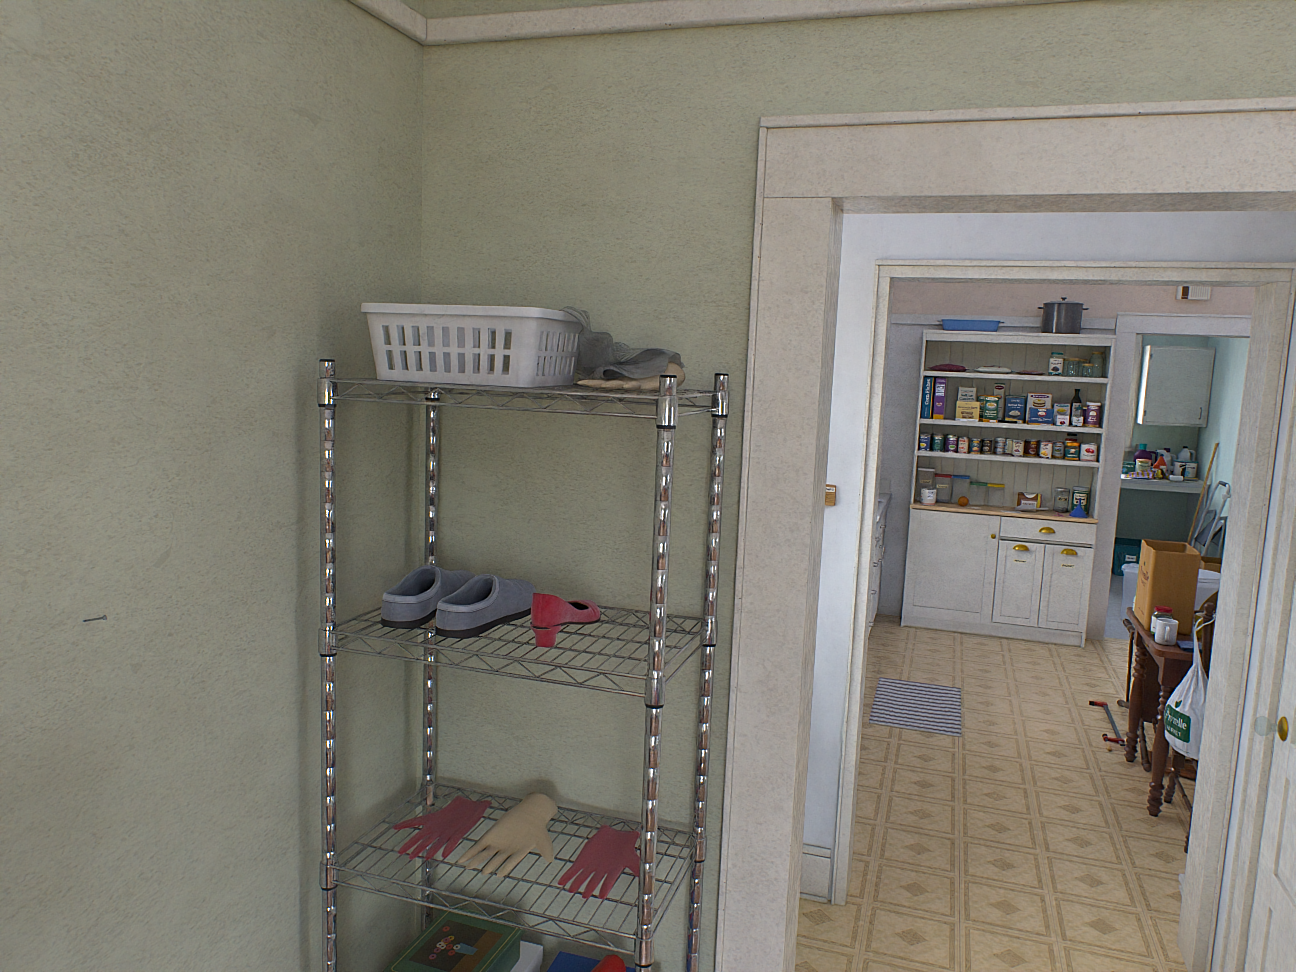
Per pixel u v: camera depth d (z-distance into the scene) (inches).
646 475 70.07
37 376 43.70
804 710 70.63
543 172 69.93
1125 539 361.91
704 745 68.32
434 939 70.44
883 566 280.88
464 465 74.63
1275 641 101.11
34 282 43.20
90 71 45.09
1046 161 58.90
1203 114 56.06
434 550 73.67
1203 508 335.91
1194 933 117.28
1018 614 258.99
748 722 68.93
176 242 50.79
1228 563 115.67
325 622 61.72
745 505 66.86
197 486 53.56
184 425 52.31
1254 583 110.14
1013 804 162.37
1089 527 250.78
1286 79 55.26
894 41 61.56
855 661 125.84
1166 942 124.60
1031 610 257.54
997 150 59.68
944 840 149.11
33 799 45.19
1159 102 56.35
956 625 265.97
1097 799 165.52
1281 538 101.81
